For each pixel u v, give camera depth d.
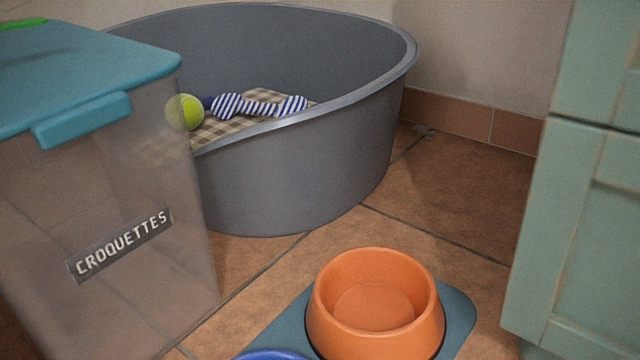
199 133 0.828
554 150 0.303
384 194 0.738
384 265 0.559
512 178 0.752
